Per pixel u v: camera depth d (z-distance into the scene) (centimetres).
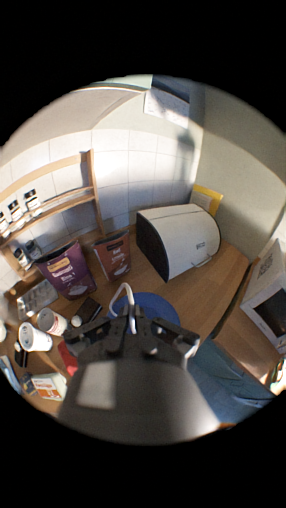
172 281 45.7
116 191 42.3
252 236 52.6
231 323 33.4
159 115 21.3
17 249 23.6
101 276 44.8
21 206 18.8
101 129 18.8
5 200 11.7
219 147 37.6
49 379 10.5
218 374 46.8
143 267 49.5
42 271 22.6
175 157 44.8
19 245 24.9
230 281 46.8
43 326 19.4
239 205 51.3
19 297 30.2
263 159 21.1
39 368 14.1
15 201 14.4
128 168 37.6
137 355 6.5
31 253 27.6
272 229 38.7
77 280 30.9
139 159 36.9
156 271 48.5
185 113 21.8
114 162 32.4
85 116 7.4
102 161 29.4
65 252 24.0
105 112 8.2
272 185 26.4
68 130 11.2
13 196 14.0
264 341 24.4
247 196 43.9
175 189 62.3
